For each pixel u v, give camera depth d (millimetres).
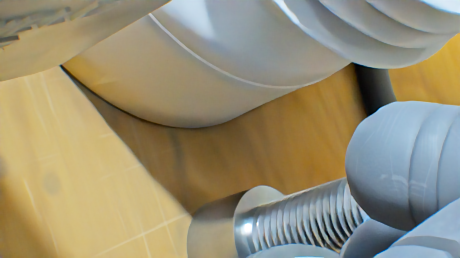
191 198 394
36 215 351
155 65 360
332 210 357
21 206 349
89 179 368
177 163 393
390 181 207
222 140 410
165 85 368
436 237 130
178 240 386
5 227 343
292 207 369
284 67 364
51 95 365
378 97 458
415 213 207
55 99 366
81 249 360
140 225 377
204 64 357
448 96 505
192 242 386
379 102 458
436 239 130
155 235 380
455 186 201
